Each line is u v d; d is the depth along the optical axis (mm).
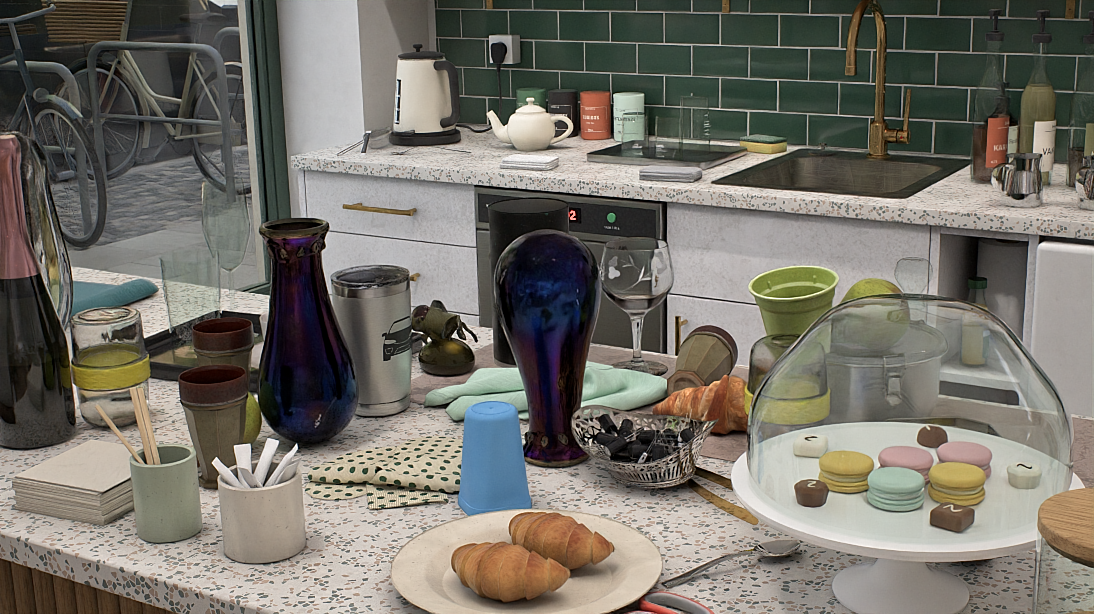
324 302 1556
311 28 3827
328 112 3862
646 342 3144
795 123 3496
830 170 3324
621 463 1422
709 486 1451
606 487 1455
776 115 3516
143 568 1297
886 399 1538
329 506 1424
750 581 1244
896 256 2818
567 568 1206
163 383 1817
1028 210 2712
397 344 1654
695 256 3047
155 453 1373
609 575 1249
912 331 1628
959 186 2958
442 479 1446
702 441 1421
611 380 1696
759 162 3292
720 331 1744
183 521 1349
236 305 2178
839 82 3417
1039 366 2681
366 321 1633
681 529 1352
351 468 1466
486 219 3284
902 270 2818
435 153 3526
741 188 2991
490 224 1812
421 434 1616
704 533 1342
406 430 1630
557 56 3795
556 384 1488
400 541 1341
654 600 1199
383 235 3471
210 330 1666
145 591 1290
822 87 3439
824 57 3420
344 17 3762
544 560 1201
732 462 1512
